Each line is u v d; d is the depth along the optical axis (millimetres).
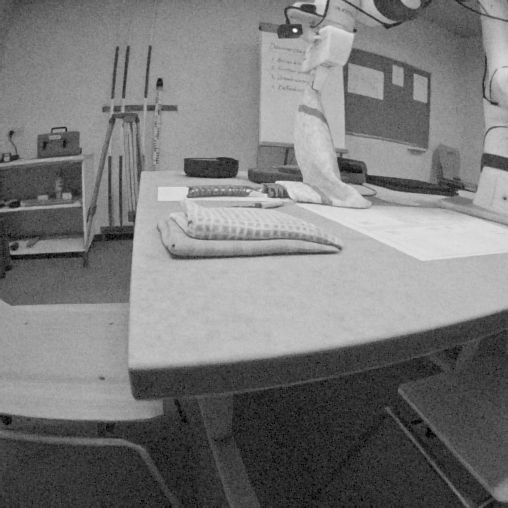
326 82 2504
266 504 766
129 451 902
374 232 445
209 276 272
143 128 2612
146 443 946
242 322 207
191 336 189
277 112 2445
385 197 795
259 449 966
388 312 227
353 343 192
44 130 2421
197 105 2728
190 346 179
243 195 640
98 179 2048
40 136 2117
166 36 2446
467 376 593
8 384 488
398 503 736
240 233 326
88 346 645
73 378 544
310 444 989
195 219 318
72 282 2023
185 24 2448
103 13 2211
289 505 763
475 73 3125
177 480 825
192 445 963
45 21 2068
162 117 2684
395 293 259
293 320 213
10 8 1851
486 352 1462
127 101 2556
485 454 389
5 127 2291
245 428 1053
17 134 2342
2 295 1743
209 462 903
